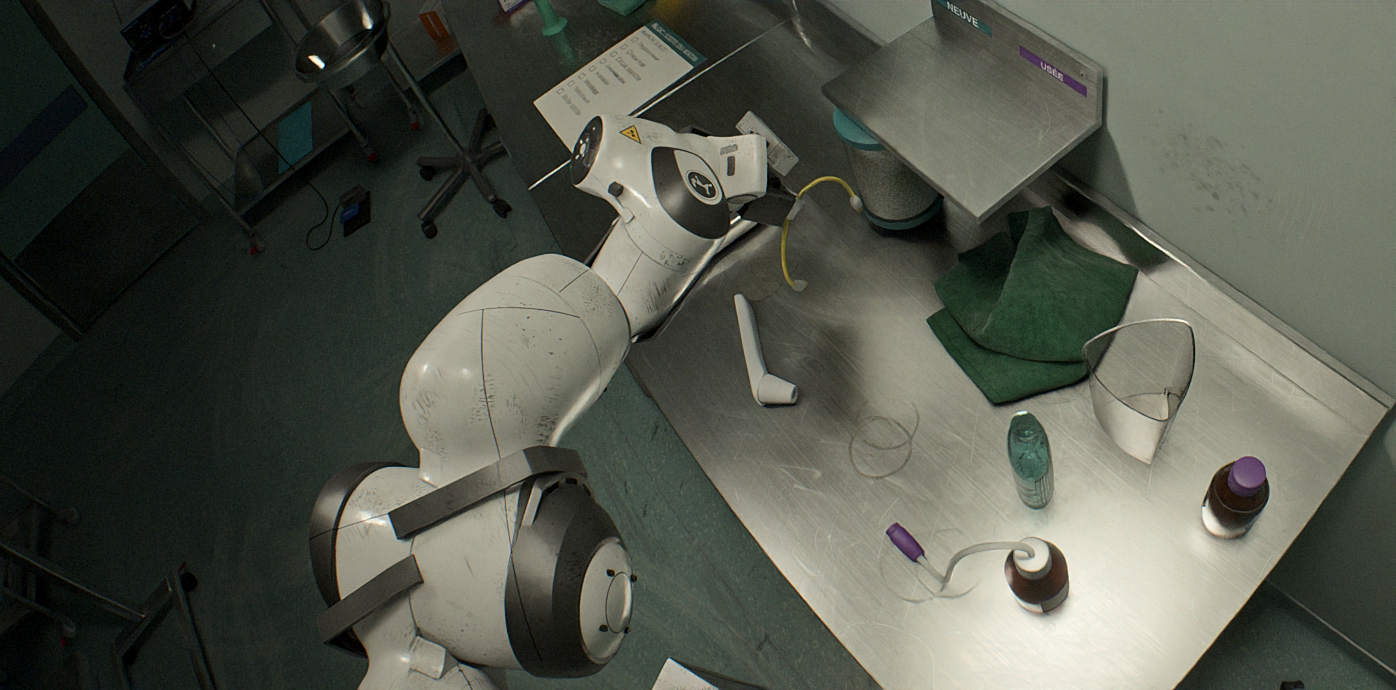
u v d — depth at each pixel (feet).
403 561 0.946
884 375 3.087
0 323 4.028
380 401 5.614
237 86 6.717
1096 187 3.414
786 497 2.720
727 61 4.354
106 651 3.078
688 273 2.215
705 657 4.610
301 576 4.340
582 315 1.441
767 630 4.797
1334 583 4.159
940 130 2.991
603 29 4.586
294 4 6.849
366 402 5.583
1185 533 2.680
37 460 4.004
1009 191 2.800
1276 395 3.050
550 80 4.264
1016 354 3.040
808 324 3.231
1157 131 2.873
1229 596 2.521
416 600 0.936
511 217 7.171
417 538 0.981
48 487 3.865
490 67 4.361
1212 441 2.922
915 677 2.310
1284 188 2.560
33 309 4.521
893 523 2.613
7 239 4.083
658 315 2.229
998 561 2.602
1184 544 2.652
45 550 3.381
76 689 1.338
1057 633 2.434
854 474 2.800
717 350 3.124
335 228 6.935
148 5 4.791
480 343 1.182
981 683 2.308
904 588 2.520
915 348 3.174
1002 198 2.784
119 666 2.886
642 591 4.875
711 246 2.218
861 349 3.162
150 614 3.358
